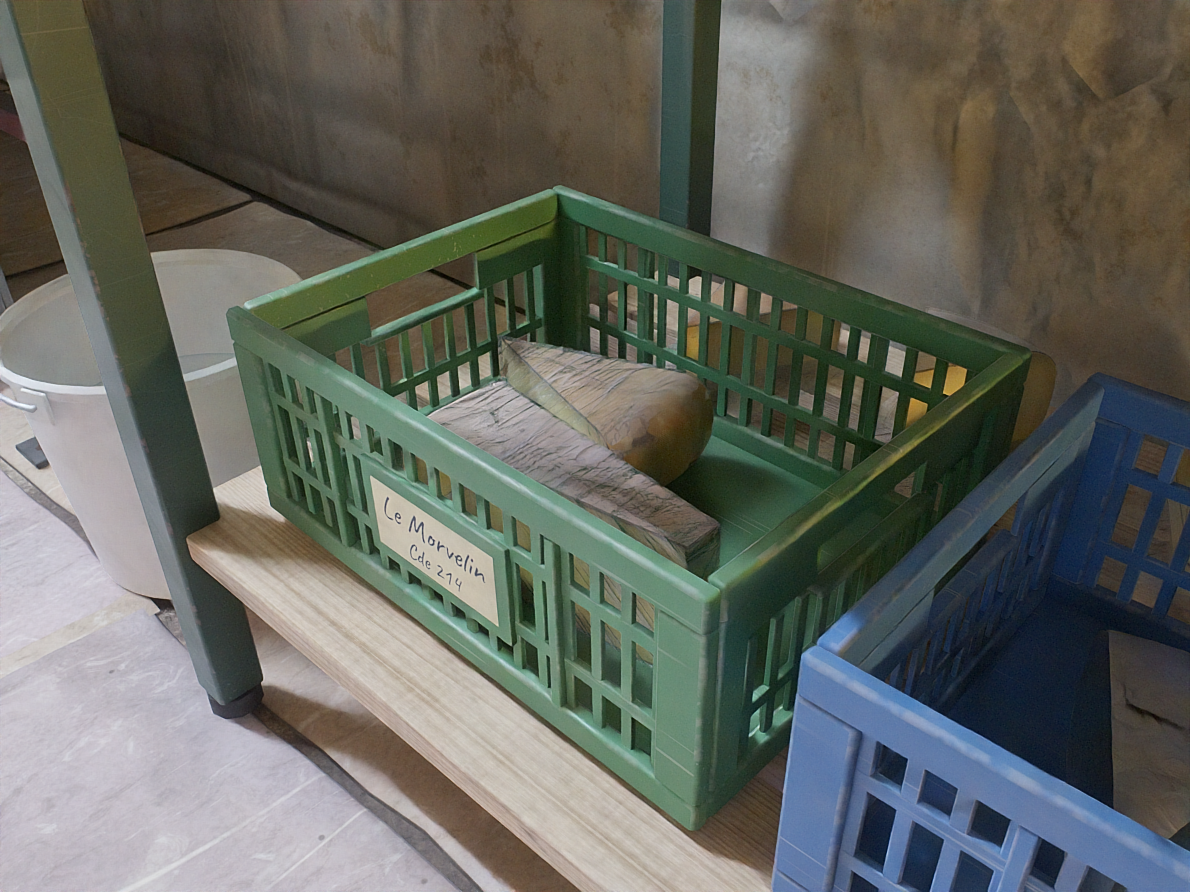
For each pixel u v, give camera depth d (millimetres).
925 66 937
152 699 894
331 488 696
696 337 884
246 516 785
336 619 694
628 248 1289
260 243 1672
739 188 1134
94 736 862
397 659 663
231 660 843
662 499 605
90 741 858
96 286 650
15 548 1061
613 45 1175
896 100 969
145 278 669
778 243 1129
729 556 718
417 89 1446
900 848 443
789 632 658
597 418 734
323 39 1544
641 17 1131
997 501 515
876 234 1042
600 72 1204
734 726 525
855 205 1044
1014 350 627
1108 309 914
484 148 1400
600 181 1274
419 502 606
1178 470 747
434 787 816
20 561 1044
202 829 788
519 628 591
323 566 737
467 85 1373
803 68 1021
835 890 487
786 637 654
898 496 740
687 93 995
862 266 1069
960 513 500
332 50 1540
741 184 1130
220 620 820
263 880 752
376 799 814
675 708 505
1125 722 480
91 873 759
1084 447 606
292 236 1692
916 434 555
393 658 664
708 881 534
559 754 601
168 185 1889
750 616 505
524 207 827
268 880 752
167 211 1788
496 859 763
